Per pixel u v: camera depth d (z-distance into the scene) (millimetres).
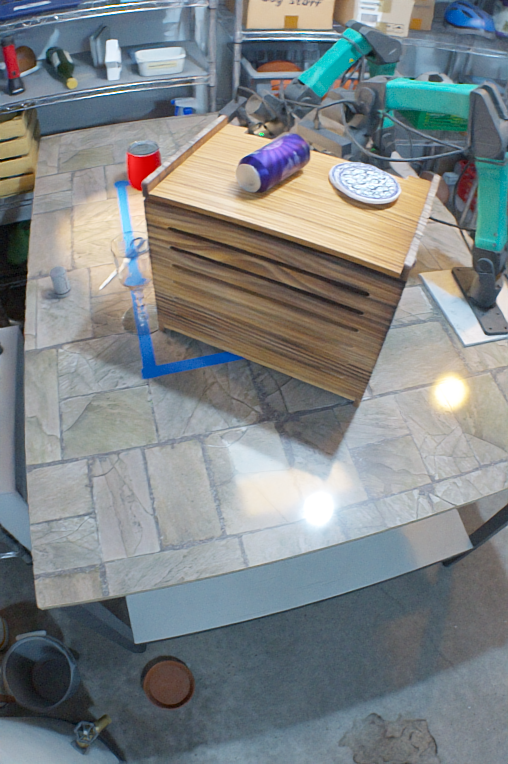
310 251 667
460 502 778
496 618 1421
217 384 897
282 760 1173
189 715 1244
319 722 1242
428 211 689
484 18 1534
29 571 1464
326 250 655
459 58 2070
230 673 1324
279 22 1408
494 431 861
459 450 836
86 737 922
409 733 1219
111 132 1440
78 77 1493
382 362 942
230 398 881
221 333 888
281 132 1134
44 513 739
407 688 1299
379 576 1291
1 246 2108
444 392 907
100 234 1132
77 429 831
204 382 898
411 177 773
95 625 876
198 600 1239
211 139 812
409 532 1367
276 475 799
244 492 780
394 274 634
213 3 1288
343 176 727
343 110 895
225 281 784
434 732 1212
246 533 741
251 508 765
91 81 1467
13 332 1345
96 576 688
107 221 1162
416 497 783
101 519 741
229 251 731
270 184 693
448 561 1493
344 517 761
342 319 736
